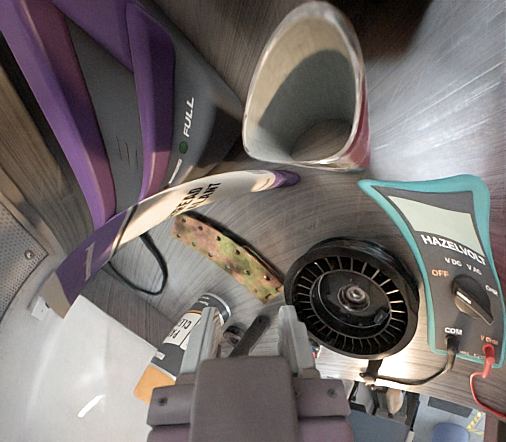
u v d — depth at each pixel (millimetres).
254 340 236
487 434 353
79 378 255
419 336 134
